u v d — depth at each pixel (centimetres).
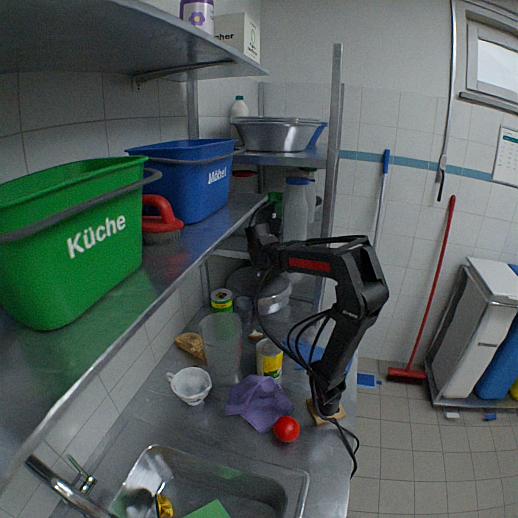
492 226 136.9
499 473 107.2
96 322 29.2
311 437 62.2
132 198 34.7
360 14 107.1
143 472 55.4
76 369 22.9
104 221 30.6
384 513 104.0
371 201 152.0
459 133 121.3
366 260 51.7
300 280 141.5
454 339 149.5
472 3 82.9
